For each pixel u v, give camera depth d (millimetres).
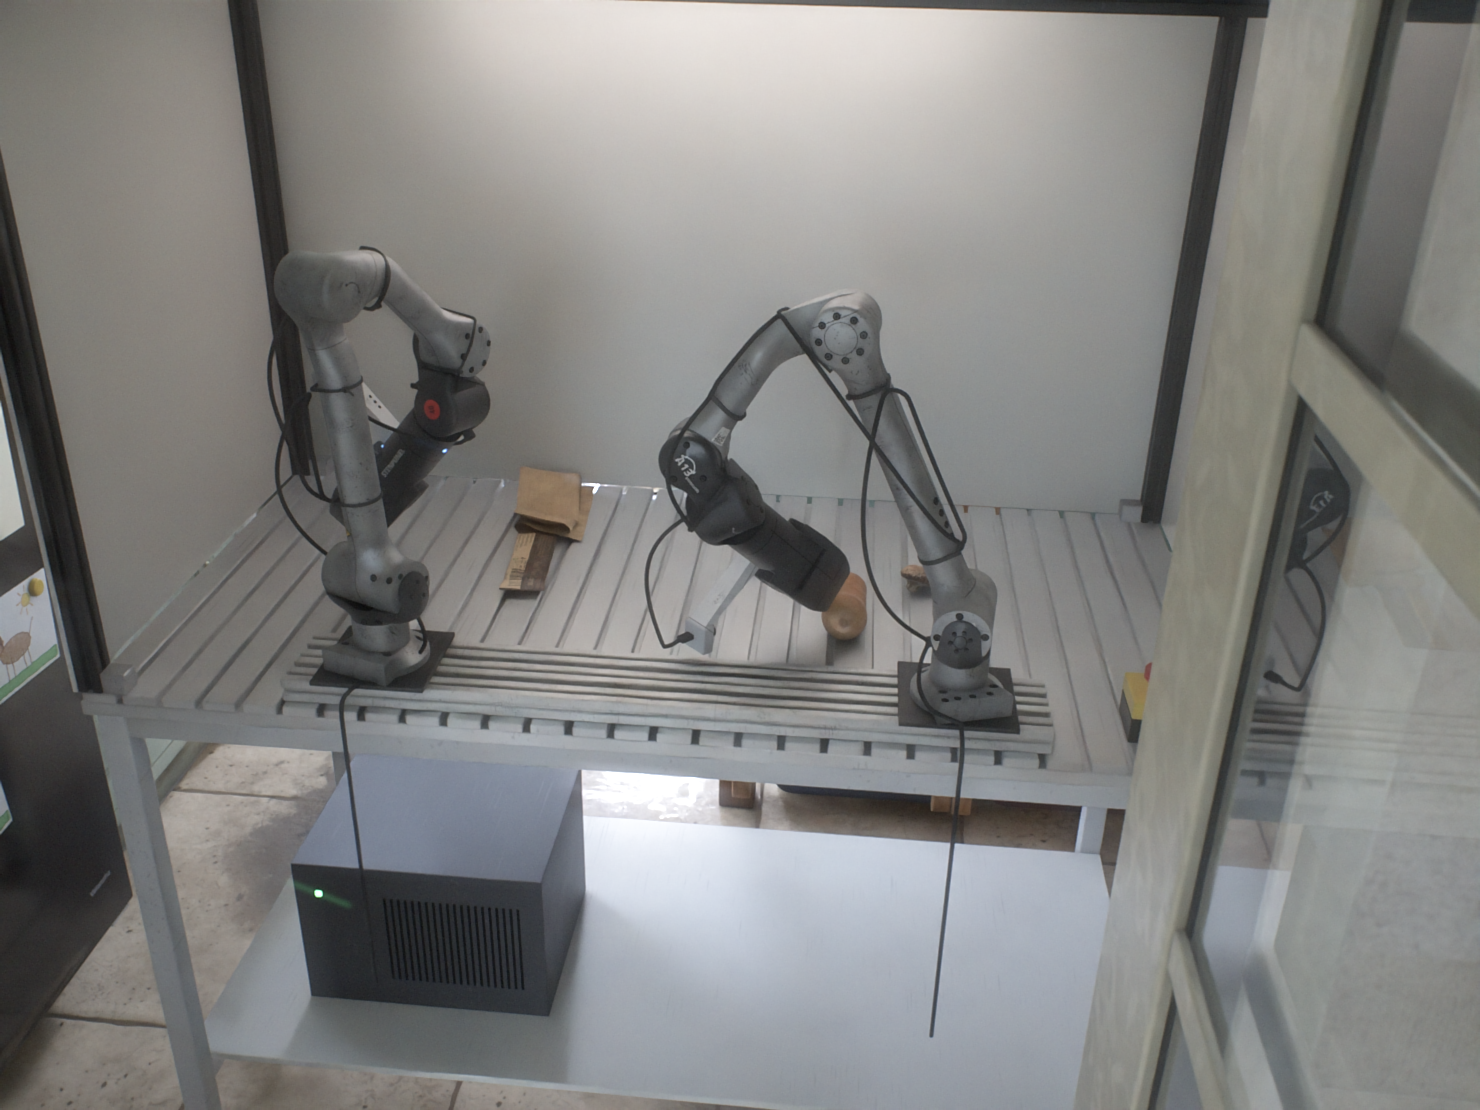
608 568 1917
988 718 1527
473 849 1939
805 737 1551
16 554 1990
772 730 1550
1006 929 2170
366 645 1582
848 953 2115
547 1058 1918
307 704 1594
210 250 1870
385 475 1675
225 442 1950
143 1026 2261
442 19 1888
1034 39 1826
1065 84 1847
